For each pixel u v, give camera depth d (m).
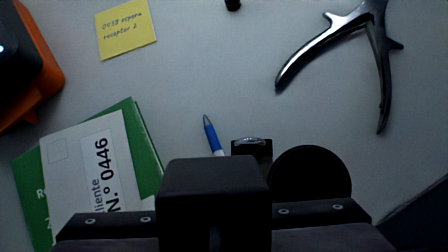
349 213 0.120
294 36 0.404
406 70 0.377
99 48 0.428
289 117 0.378
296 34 0.404
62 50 0.438
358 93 0.376
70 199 0.361
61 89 0.422
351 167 0.355
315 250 0.097
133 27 0.430
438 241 0.999
